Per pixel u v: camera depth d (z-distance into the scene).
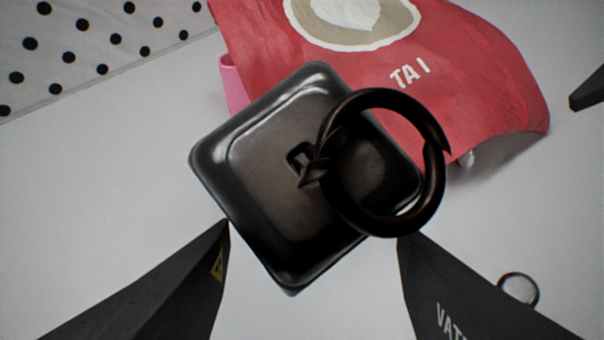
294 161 0.093
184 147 0.444
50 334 0.074
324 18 0.436
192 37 0.602
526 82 0.390
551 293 0.303
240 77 0.397
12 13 0.451
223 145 0.096
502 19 0.585
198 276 0.099
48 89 0.511
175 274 0.093
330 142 0.084
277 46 0.402
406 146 0.364
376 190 0.093
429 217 0.093
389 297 0.309
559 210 0.353
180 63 0.566
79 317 0.079
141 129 0.471
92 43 0.518
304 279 0.093
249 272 0.332
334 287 0.318
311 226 0.091
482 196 0.369
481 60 0.390
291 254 0.091
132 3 0.525
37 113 0.507
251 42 0.398
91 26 0.507
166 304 0.084
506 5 0.612
